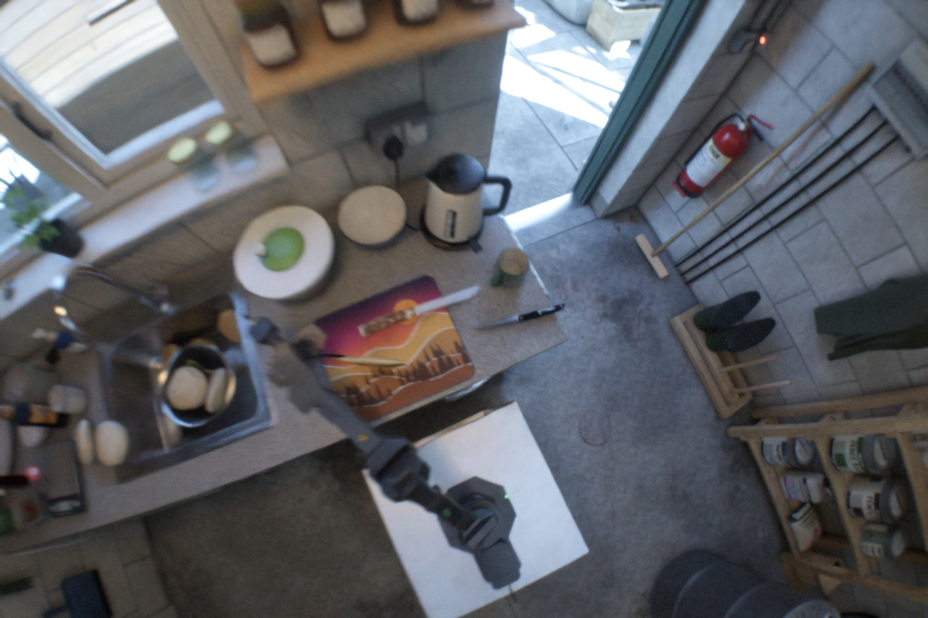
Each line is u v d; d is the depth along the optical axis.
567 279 1.902
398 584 1.419
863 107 0.728
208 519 1.487
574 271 1.918
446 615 0.797
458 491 0.899
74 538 1.020
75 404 0.751
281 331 0.872
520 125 2.269
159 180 0.740
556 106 2.337
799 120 0.967
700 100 1.210
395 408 0.811
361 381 0.831
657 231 1.974
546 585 1.413
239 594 1.372
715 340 1.630
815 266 1.120
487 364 0.847
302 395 0.592
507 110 2.316
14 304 0.642
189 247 0.855
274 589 1.391
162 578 1.366
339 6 0.409
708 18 0.894
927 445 0.654
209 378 0.935
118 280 0.725
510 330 0.875
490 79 0.788
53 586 0.807
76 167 0.586
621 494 1.543
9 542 0.632
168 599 1.324
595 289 1.884
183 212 0.717
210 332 1.042
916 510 0.782
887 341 0.798
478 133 0.955
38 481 0.710
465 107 0.846
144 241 0.754
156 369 1.002
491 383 1.723
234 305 0.892
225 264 0.932
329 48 0.469
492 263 0.934
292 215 0.842
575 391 1.708
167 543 1.431
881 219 0.806
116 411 0.801
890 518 0.774
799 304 1.244
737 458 1.576
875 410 0.973
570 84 2.422
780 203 1.183
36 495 0.660
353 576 1.427
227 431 0.787
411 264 0.932
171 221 0.720
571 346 1.782
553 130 2.258
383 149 0.788
